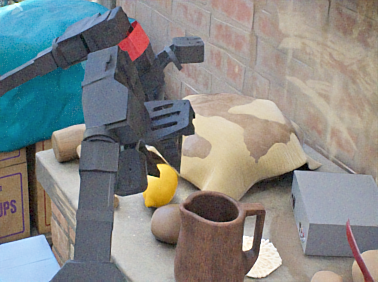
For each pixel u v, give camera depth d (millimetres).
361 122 1595
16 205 2292
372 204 1353
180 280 1101
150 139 857
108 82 768
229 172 1427
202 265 1067
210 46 2120
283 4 1776
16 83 998
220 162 1435
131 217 1380
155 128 964
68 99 2253
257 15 1882
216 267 1067
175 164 918
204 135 1488
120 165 806
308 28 1702
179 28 2265
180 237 1095
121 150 812
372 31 1513
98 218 698
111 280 662
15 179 2254
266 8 1846
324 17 1647
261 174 1473
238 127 1496
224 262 1069
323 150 1733
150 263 1247
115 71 772
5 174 2223
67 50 968
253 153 1459
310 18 1693
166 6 2318
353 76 1589
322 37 1664
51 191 1530
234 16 1980
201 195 1125
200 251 1063
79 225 694
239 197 1442
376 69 1519
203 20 2129
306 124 1777
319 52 1681
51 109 2224
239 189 1443
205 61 2162
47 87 2188
